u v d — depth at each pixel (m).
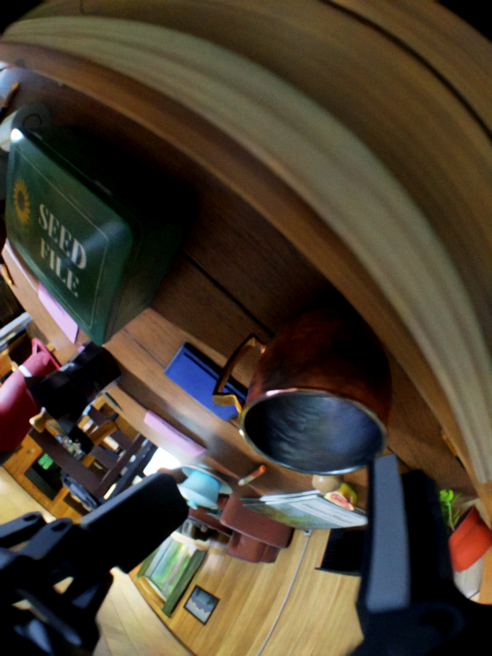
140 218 0.125
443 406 0.091
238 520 1.702
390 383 0.116
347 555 0.846
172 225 0.151
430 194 0.054
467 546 0.133
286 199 0.076
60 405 0.261
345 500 0.272
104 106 0.140
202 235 0.184
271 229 0.162
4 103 0.138
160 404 0.369
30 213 0.142
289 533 1.848
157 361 0.304
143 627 1.062
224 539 2.508
